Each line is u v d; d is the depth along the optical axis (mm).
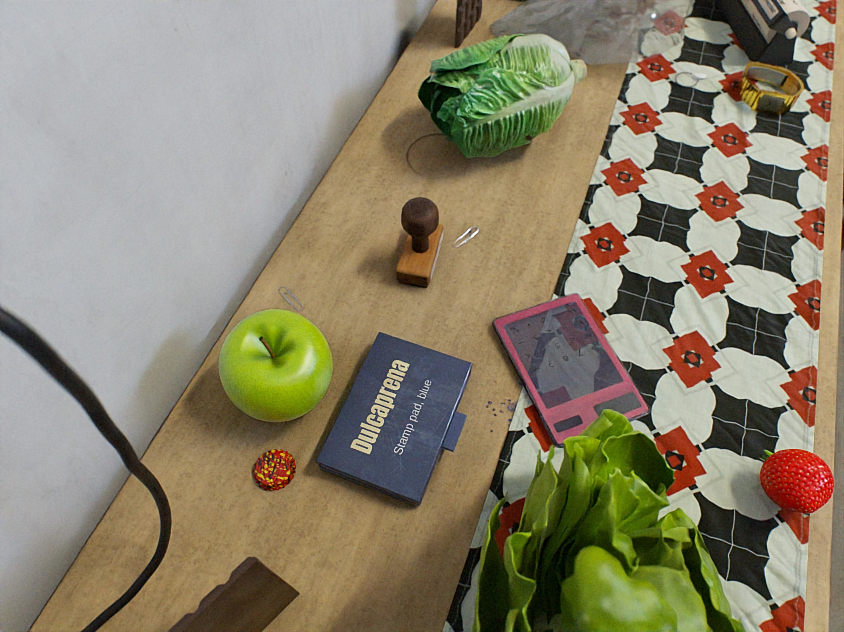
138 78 354
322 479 442
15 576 387
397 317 514
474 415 467
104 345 398
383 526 424
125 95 349
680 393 474
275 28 471
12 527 371
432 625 391
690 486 435
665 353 493
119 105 347
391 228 566
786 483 400
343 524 425
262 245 560
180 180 419
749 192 585
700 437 455
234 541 419
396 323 511
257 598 338
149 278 421
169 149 399
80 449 408
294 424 464
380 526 424
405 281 525
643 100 656
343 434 440
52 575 421
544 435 457
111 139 349
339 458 431
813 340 498
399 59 700
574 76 598
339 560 412
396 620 393
